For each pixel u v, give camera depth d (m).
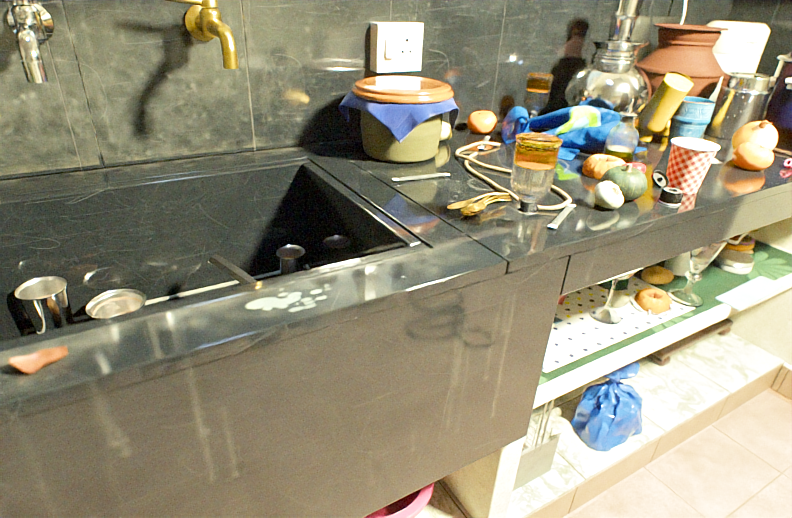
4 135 0.800
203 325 0.496
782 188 0.954
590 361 1.000
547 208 0.785
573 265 0.718
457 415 0.737
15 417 0.407
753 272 1.353
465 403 0.734
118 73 0.841
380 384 0.620
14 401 0.401
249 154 0.994
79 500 0.474
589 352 1.024
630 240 0.766
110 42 0.817
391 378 0.625
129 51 0.835
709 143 0.874
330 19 0.977
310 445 0.604
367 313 0.553
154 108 0.891
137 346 0.464
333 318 0.532
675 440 1.353
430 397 0.684
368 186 0.857
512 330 0.713
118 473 0.483
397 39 1.032
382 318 0.571
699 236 0.874
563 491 1.118
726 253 1.375
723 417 1.485
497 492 0.970
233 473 0.560
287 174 0.962
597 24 1.331
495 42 1.194
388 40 1.017
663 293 1.178
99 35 0.805
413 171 0.936
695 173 0.856
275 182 0.956
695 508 1.216
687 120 1.100
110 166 0.897
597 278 0.766
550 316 0.746
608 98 1.181
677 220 0.807
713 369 1.506
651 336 1.082
